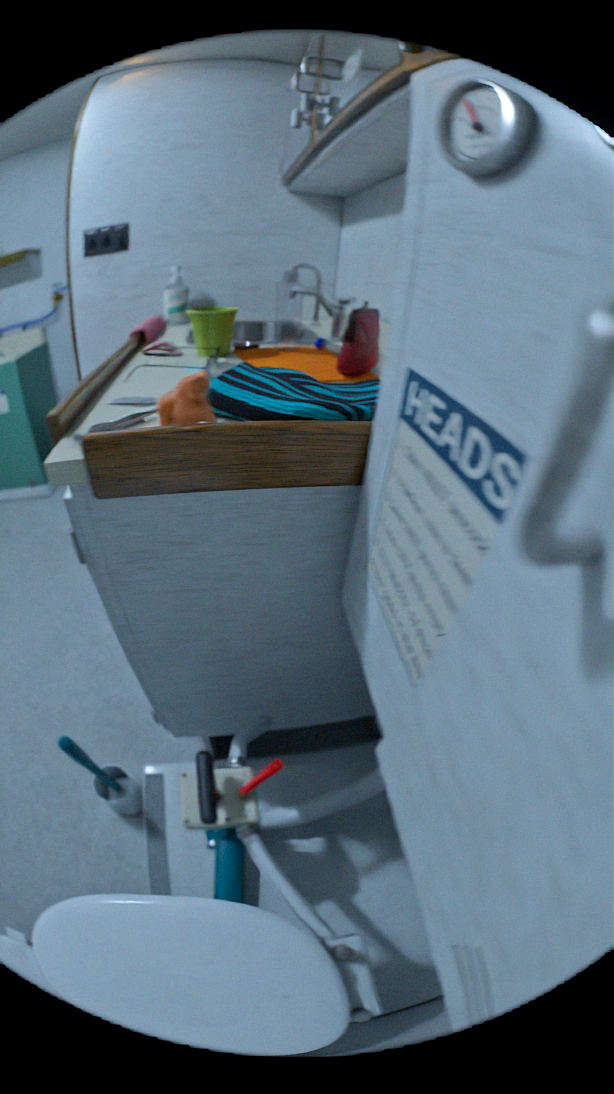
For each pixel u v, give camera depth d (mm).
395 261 622
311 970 249
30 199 1024
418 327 231
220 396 392
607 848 72
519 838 122
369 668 383
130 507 371
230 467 344
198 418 345
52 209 1120
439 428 225
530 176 93
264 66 425
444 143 125
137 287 896
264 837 673
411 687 285
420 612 268
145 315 958
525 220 111
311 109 343
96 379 465
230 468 345
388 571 324
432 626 251
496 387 166
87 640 1136
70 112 523
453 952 138
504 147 87
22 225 1114
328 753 840
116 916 276
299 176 623
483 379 175
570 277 102
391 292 666
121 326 961
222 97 515
